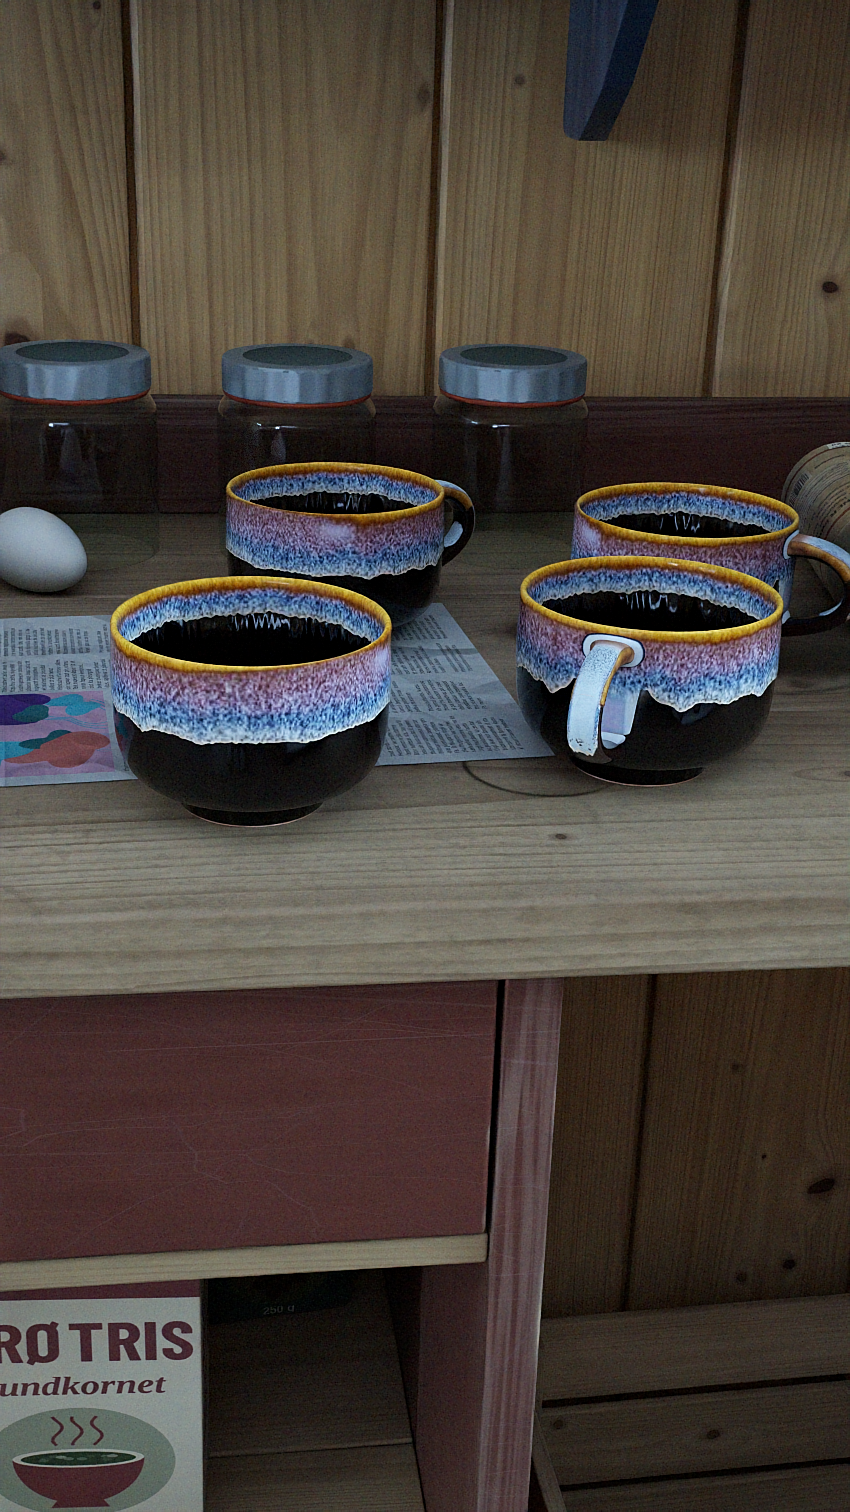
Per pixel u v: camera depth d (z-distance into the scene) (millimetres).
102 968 604
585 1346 1227
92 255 1035
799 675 839
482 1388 722
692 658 664
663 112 1044
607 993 1269
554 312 1080
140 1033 638
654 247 1072
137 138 1014
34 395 925
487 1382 719
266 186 1031
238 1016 640
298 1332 1025
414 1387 946
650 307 1086
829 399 1106
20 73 992
